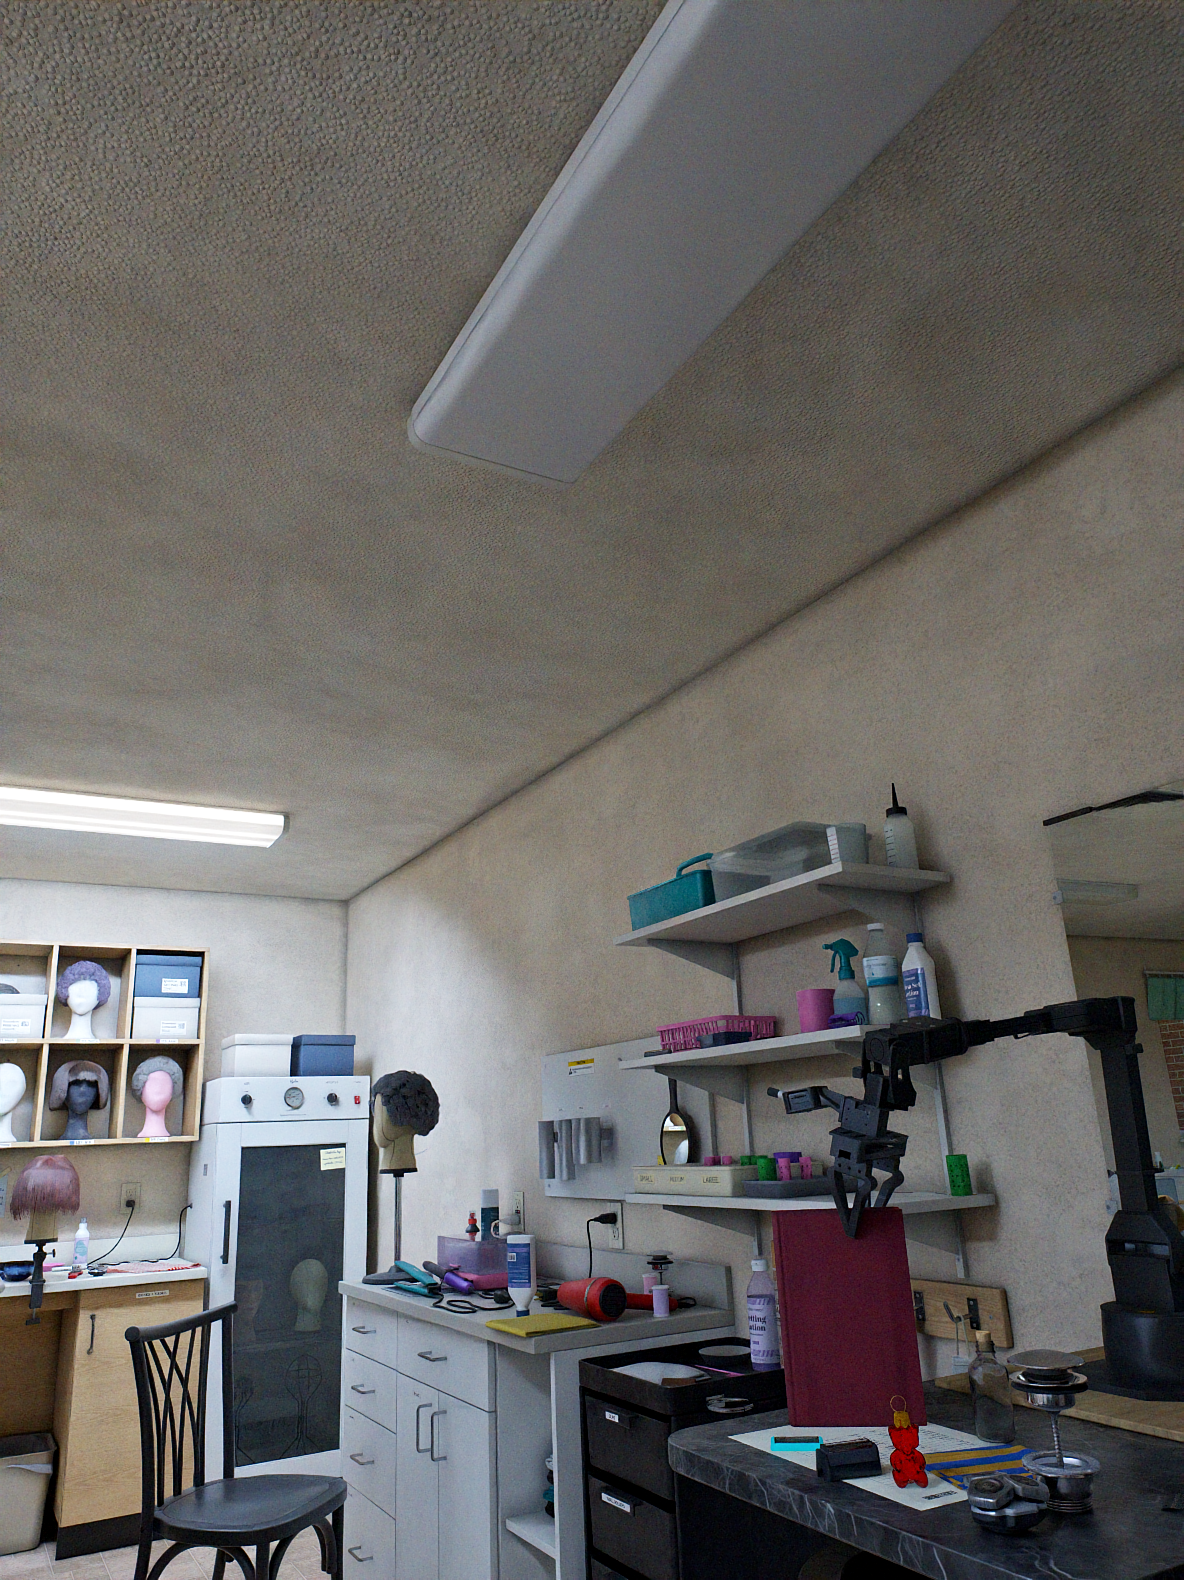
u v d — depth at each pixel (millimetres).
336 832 4139
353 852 4430
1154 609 1748
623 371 1595
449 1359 2615
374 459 1902
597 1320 2382
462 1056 3916
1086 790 1820
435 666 2737
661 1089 2776
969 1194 1859
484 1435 2415
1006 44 1215
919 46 1132
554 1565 2380
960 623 2099
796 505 2097
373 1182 4568
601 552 2236
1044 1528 887
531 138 1305
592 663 2758
